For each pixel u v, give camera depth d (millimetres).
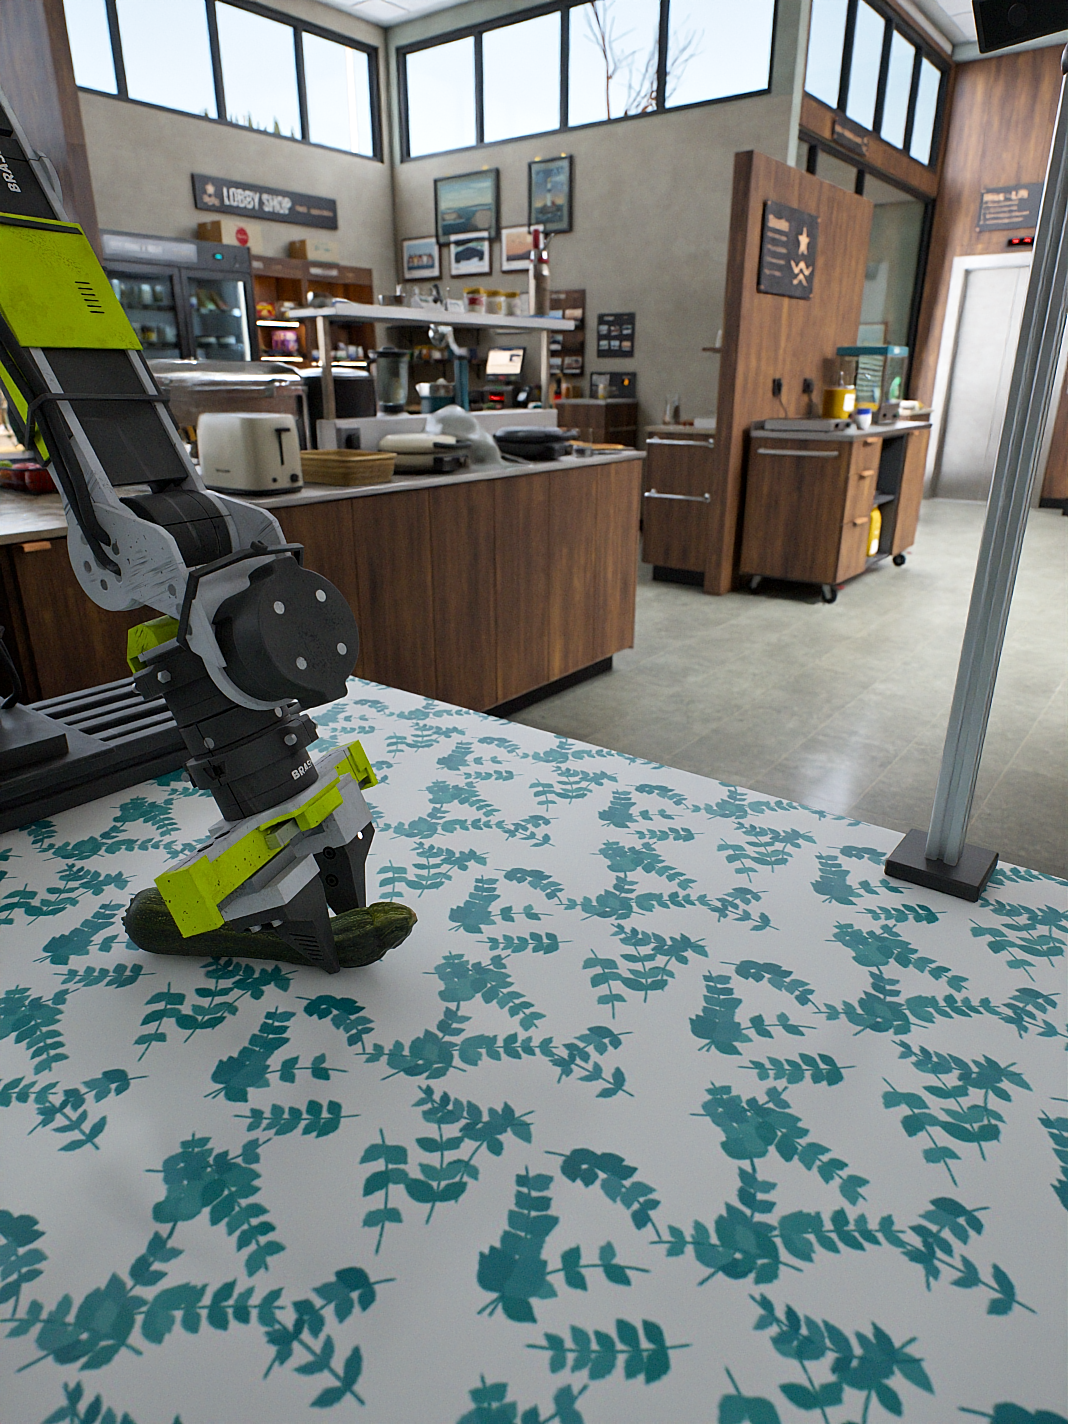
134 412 474
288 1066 446
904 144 7468
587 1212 368
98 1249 353
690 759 2936
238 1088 432
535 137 6817
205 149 6369
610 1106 421
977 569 543
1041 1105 422
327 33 6968
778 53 5622
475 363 7660
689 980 509
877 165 6950
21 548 1757
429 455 2694
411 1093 429
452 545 2747
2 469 2259
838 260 5392
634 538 3594
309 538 2309
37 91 4915
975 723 569
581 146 6583
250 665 424
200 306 6133
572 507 3207
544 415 3592
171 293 5758
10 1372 309
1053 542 6702
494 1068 444
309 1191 378
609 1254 350
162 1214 367
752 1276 342
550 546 3152
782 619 4608
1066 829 2484
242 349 6320
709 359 6447
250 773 467
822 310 5364
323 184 7189
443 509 2681
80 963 524
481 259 7363
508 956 530
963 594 5127
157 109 6084
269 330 7060
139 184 6063
